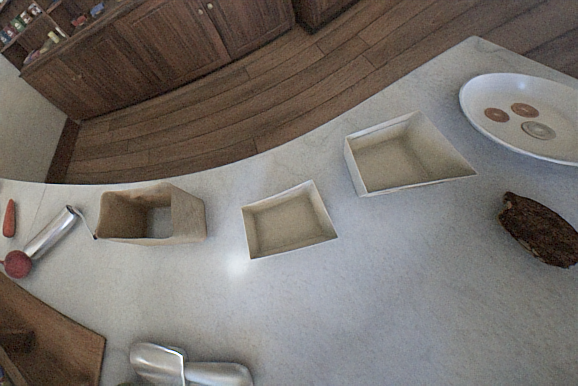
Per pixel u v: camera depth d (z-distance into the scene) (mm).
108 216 244
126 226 251
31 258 321
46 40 1949
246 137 887
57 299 200
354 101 484
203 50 1295
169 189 237
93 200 405
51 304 192
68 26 1605
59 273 259
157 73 1485
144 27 1310
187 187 298
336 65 671
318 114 622
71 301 189
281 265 93
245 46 1199
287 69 952
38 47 2024
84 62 1588
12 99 1717
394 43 402
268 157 231
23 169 1411
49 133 1802
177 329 92
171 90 1628
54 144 1769
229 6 1097
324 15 811
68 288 218
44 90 1920
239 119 1006
